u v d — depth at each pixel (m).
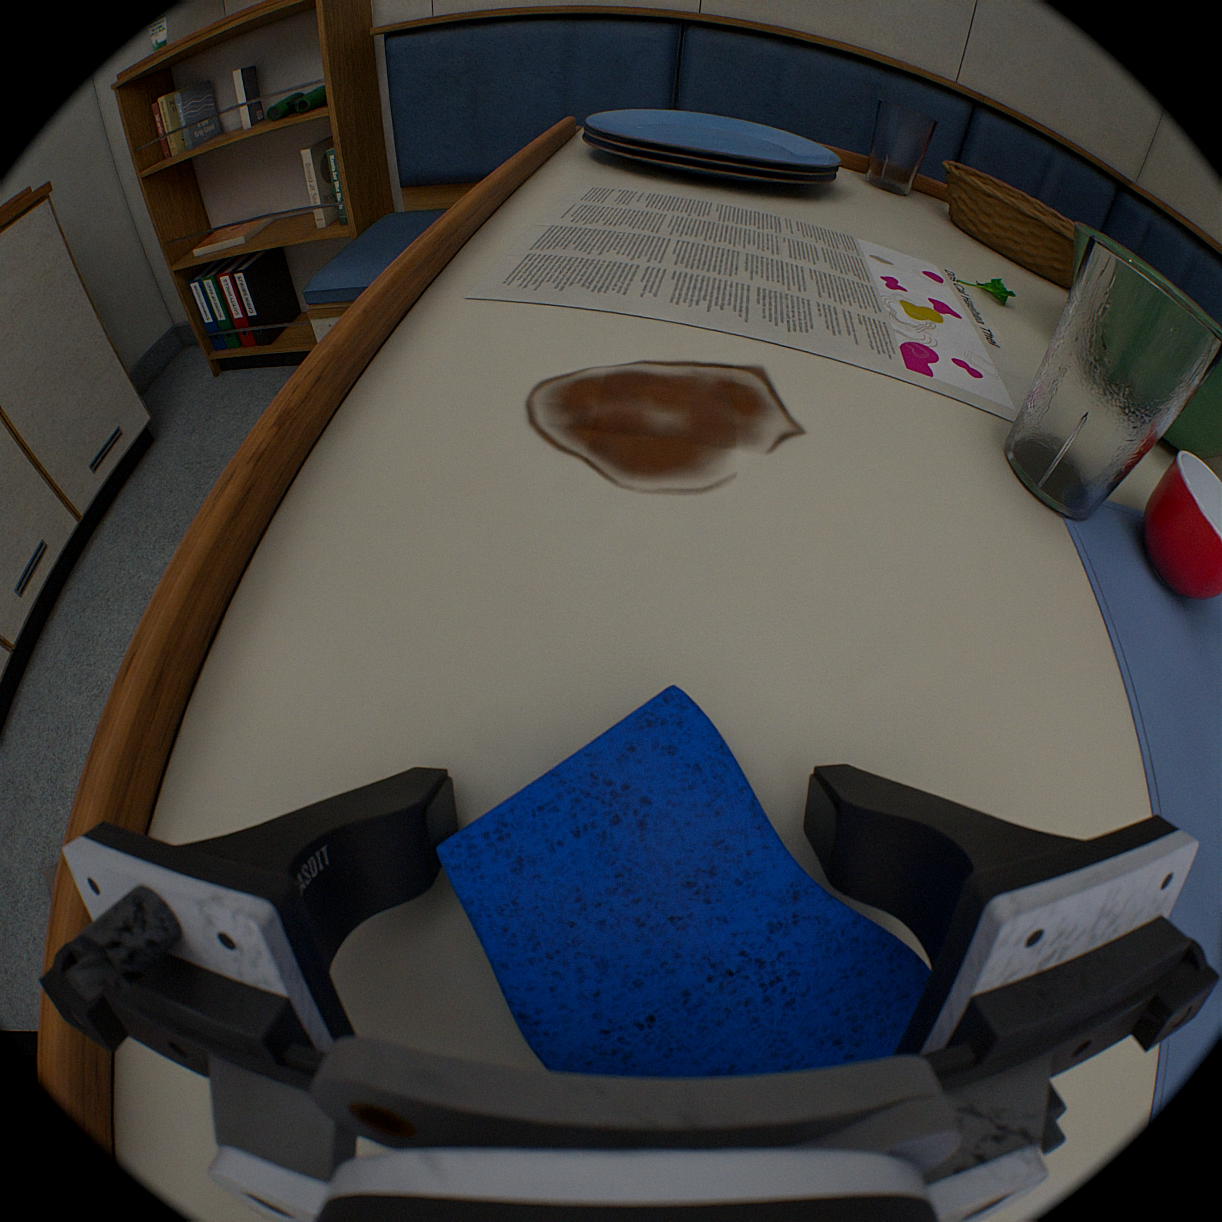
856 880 0.097
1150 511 0.182
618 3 0.686
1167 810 0.128
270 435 0.166
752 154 0.405
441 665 0.152
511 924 0.095
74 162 0.680
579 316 0.250
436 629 0.158
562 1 0.685
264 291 1.232
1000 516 0.198
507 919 0.095
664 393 0.218
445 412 0.208
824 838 0.107
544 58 0.770
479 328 0.242
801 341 0.251
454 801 0.123
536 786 0.110
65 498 0.908
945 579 0.178
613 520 0.182
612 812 0.108
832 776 0.113
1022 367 0.277
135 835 0.057
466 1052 0.099
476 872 0.100
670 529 0.181
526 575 0.169
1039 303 0.362
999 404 0.244
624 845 0.104
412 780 0.114
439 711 0.145
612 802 0.109
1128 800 0.133
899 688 0.155
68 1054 0.058
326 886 0.084
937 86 0.676
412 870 0.101
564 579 0.169
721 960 0.093
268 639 0.152
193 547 0.138
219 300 1.190
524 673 0.152
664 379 0.224
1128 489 0.225
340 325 0.201
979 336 0.288
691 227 0.329
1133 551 0.196
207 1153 0.067
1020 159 0.734
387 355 0.230
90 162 0.740
